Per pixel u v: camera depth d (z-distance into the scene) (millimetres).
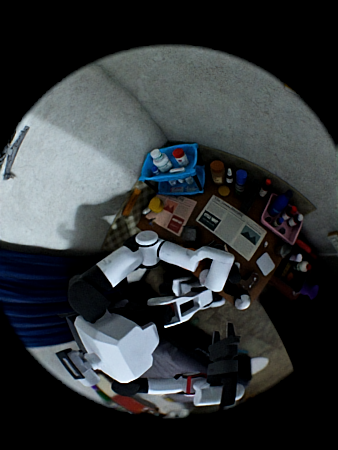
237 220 564
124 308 398
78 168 370
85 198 487
